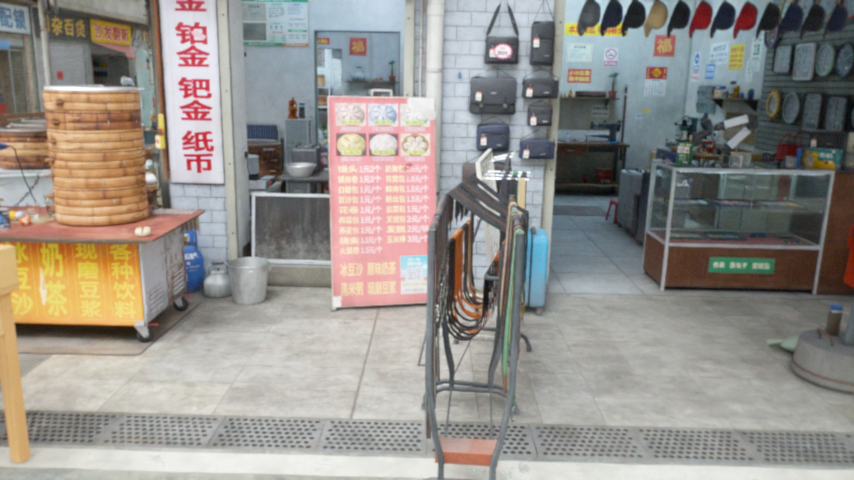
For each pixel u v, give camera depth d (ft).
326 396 11.456
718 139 28.992
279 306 15.928
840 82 19.996
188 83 16.317
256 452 9.694
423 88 16.325
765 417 11.043
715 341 14.300
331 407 11.074
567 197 32.153
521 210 12.641
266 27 24.703
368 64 39.449
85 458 9.449
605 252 21.721
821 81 21.038
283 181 25.996
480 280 17.371
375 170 15.630
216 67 16.222
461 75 16.242
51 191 18.992
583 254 21.406
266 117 25.466
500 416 10.892
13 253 8.792
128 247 12.948
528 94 15.945
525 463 9.553
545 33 15.725
